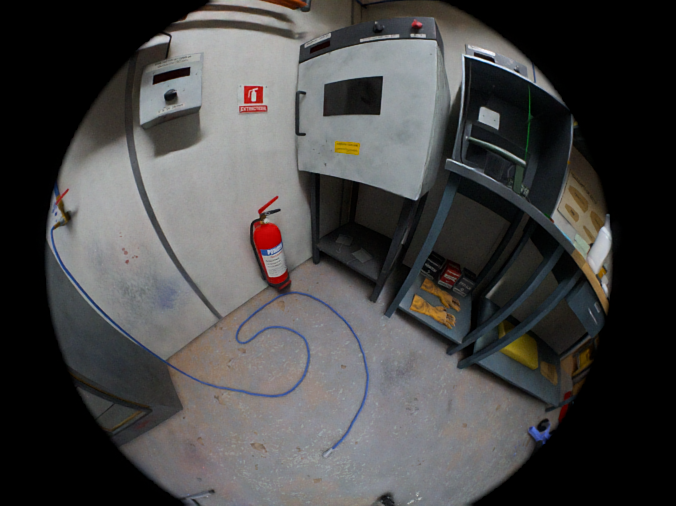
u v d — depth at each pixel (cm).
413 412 46.9
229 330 78.7
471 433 24.6
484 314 70.1
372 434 41.0
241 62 22.0
